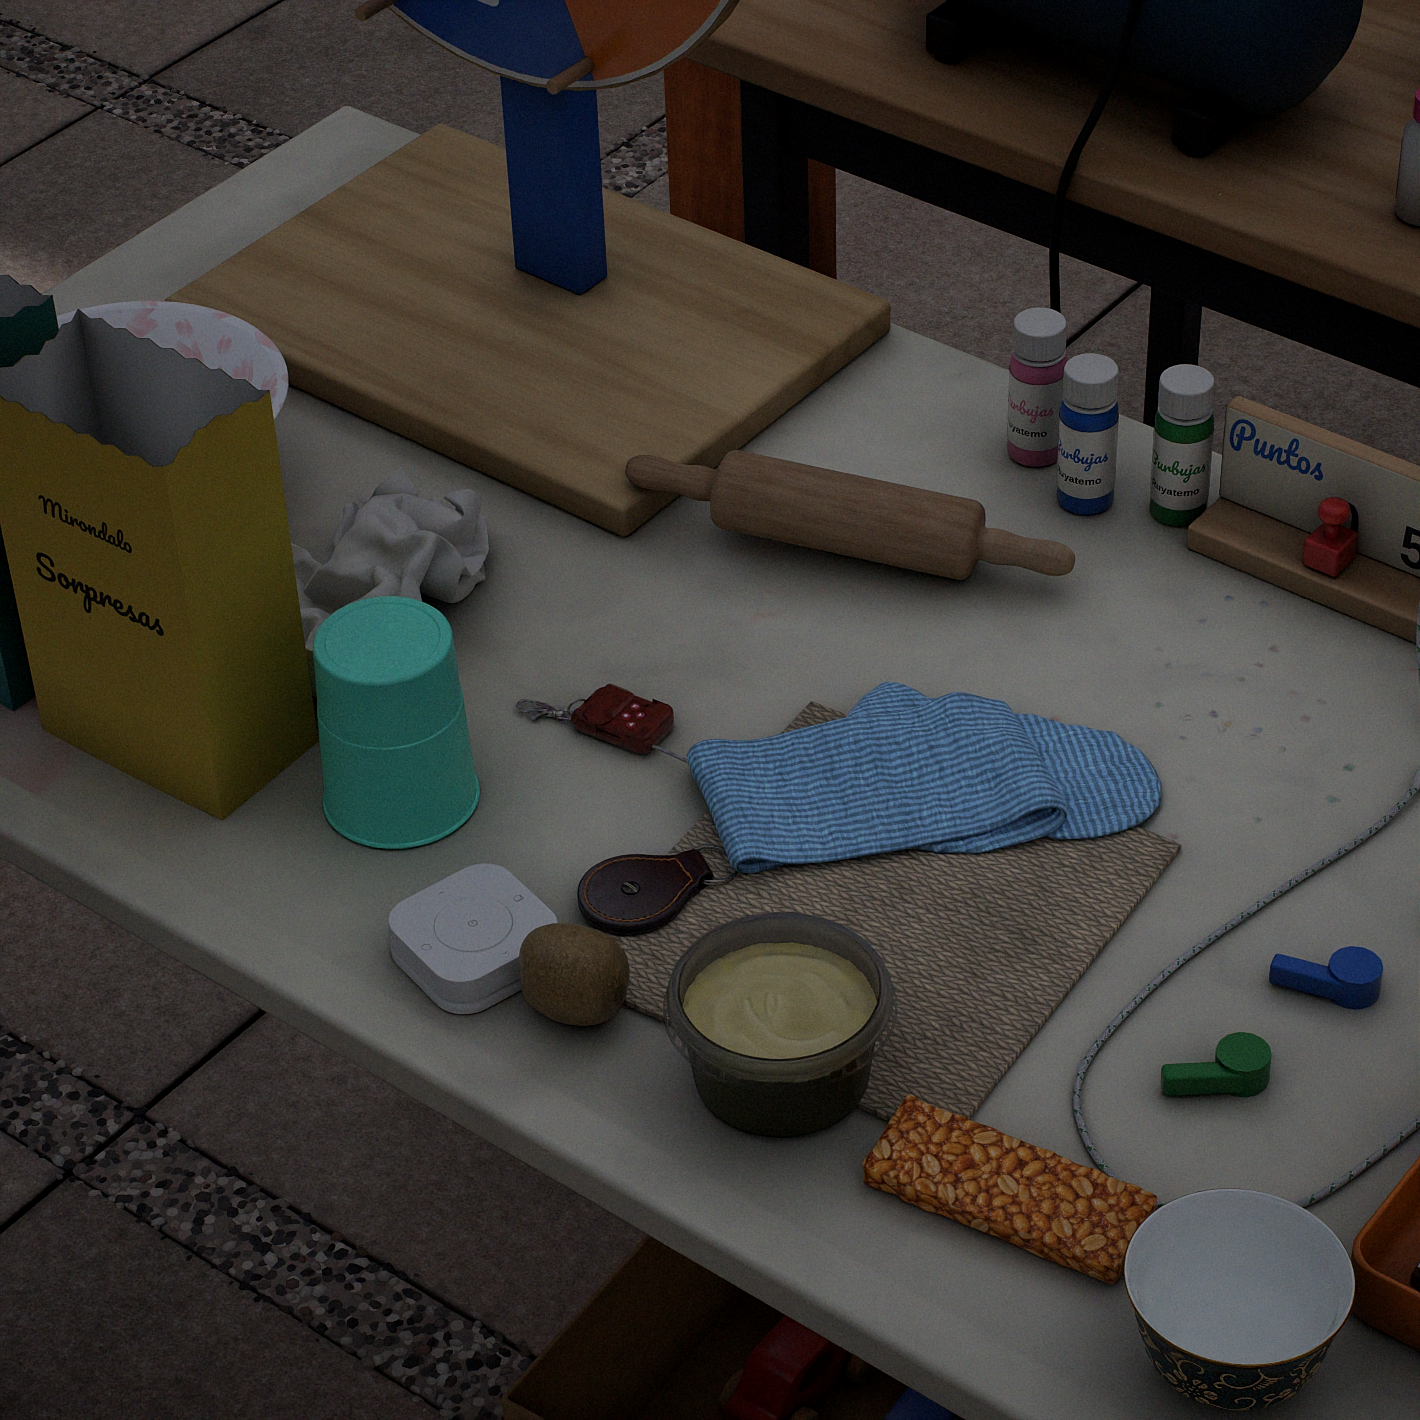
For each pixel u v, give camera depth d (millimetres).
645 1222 1470
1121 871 1600
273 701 1656
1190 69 1975
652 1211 1462
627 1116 1498
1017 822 1616
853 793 1627
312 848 1636
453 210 2023
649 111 3587
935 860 1610
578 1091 1510
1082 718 1690
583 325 1927
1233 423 1763
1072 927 1573
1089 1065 1512
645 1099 1505
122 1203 2457
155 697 1629
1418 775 1638
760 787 1632
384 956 1579
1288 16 1934
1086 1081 1505
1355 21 1983
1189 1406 1369
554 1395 2168
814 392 1908
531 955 1517
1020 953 1561
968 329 3262
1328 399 3157
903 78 2087
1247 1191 1378
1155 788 1642
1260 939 1568
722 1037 1471
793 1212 1453
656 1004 1544
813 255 2825
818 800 1627
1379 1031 1522
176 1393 2325
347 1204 2448
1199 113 1987
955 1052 1515
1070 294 3302
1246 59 1943
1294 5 1932
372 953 1580
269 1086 2539
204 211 2073
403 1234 2425
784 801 1627
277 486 1592
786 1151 1479
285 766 1680
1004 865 1606
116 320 1876
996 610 1756
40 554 1621
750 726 1694
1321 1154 1468
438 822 1631
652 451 1834
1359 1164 1458
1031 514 1817
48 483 1582
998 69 2091
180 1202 2458
